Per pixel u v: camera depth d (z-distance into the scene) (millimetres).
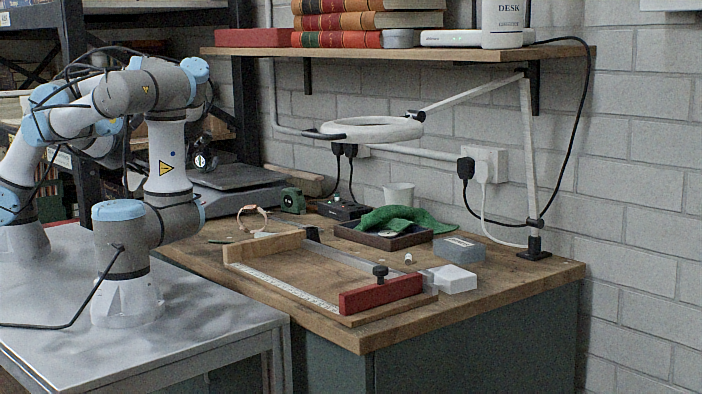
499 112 1737
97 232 1298
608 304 1584
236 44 2101
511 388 1504
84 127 1368
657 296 1490
